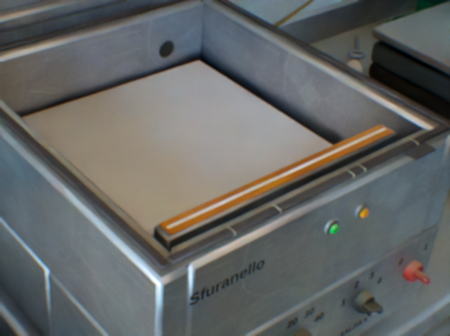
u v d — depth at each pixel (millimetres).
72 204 681
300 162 767
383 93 860
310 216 696
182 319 646
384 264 837
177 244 677
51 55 914
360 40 1538
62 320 792
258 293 702
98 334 730
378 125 830
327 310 804
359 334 914
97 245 668
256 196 721
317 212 701
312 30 1494
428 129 812
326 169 770
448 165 822
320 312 796
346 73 892
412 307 955
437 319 974
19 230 804
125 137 897
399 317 940
